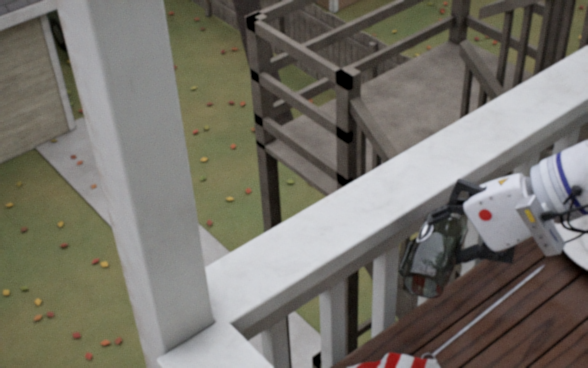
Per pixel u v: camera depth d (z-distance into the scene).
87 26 0.871
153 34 0.915
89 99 0.970
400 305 5.295
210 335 1.224
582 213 1.218
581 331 1.485
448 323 1.513
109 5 0.862
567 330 1.488
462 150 1.521
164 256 1.102
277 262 1.329
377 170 1.490
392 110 5.985
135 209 1.028
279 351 1.448
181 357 1.196
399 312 5.344
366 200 1.431
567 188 1.199
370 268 5.391
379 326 1.658
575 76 1.682
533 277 1.588
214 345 1.209
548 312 1.521
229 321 1.243
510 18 4.942
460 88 6.151
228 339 1.216
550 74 1.692
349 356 1.469
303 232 1.378
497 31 6.289
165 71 0.951
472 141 1.539
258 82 5.421
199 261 1.152
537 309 1.529
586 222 1.683
